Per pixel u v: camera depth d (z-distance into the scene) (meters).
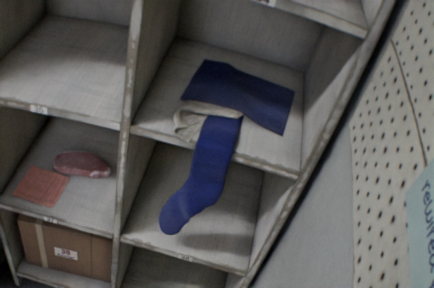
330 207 0.672
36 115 1.196
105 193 1.170
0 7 0.776
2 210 1.171
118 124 0.805
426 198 0.336
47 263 1.412
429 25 0.363
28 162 1.195
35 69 0.865
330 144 0.752
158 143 1.287
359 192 0.512
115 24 0.991
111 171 1.211
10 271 1.528
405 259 0.354
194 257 1.103
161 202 1.176
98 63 0.894
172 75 0.899
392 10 0.520
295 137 0.846
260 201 1.208
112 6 0.953
